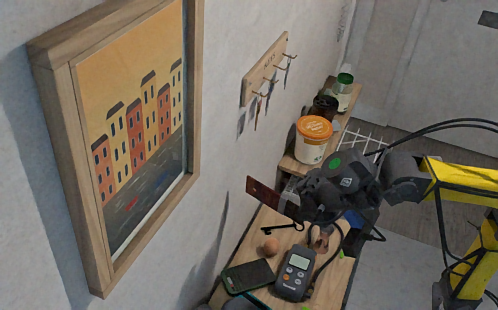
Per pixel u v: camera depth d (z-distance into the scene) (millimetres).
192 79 574
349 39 2853
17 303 426
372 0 2658
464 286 931
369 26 2815
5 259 391
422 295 1120
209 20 625
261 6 813
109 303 615
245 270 1153
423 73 2855
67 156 388
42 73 337
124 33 399
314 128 1422
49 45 325
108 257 509
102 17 367
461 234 2453
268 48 941
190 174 679
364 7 2700
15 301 422
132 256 570
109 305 617
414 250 1228
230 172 971
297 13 1076
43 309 470
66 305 511
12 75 334
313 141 1403
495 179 755
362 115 3188
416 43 2786
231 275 1138
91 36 358
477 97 2807
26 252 415
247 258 1199
